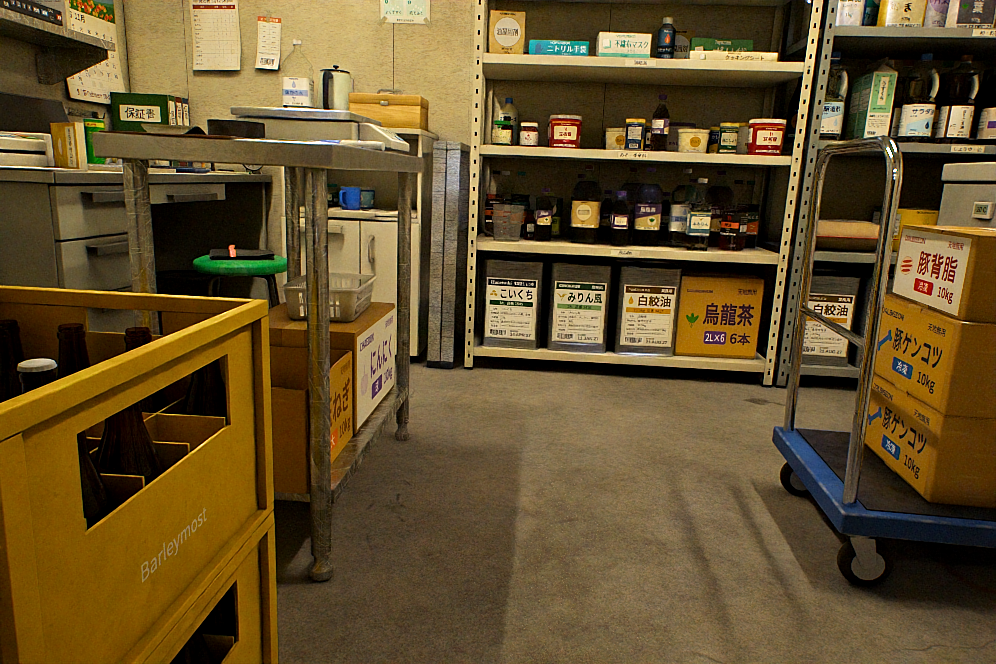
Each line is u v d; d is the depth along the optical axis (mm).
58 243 1831
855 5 2489
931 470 1369
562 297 2734
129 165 1177
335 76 2753
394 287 2770
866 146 1328
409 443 2005
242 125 1459
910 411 1461
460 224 2843
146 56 3074
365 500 1649
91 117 2809
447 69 2998
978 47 2575
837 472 1505
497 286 2746
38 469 525
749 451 2057
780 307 2652
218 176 2628
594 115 2996
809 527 1614
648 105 2973
